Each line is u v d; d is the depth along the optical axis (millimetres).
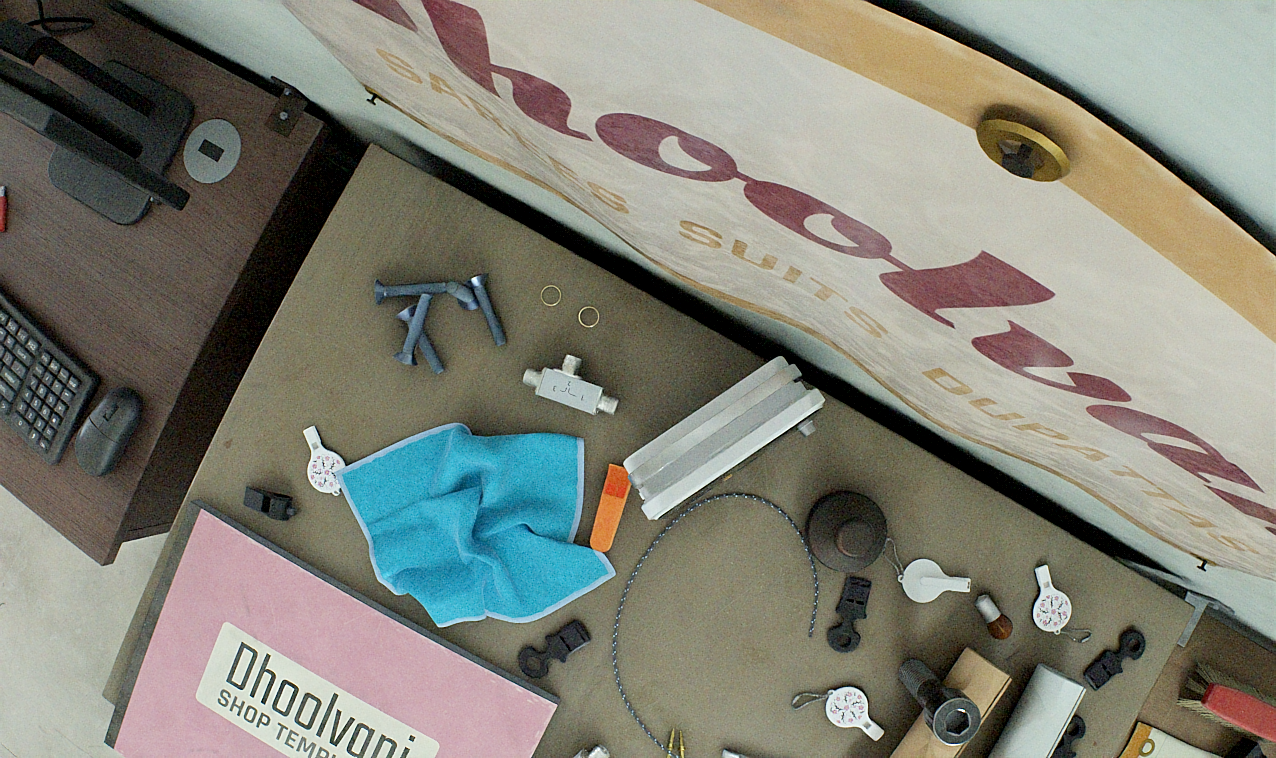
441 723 750
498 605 766
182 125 891
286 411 779
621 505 757
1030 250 239
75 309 899
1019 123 183
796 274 447
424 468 773
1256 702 773
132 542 1644
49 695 1637
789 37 198
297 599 756
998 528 765
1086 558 762
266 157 900
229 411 781
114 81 810
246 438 779
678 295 852
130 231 900
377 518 773
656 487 669
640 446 773
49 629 1641
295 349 781
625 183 416
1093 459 457
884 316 415
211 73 904
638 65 264
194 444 1000
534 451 767
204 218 899
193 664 756
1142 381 280
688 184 380
